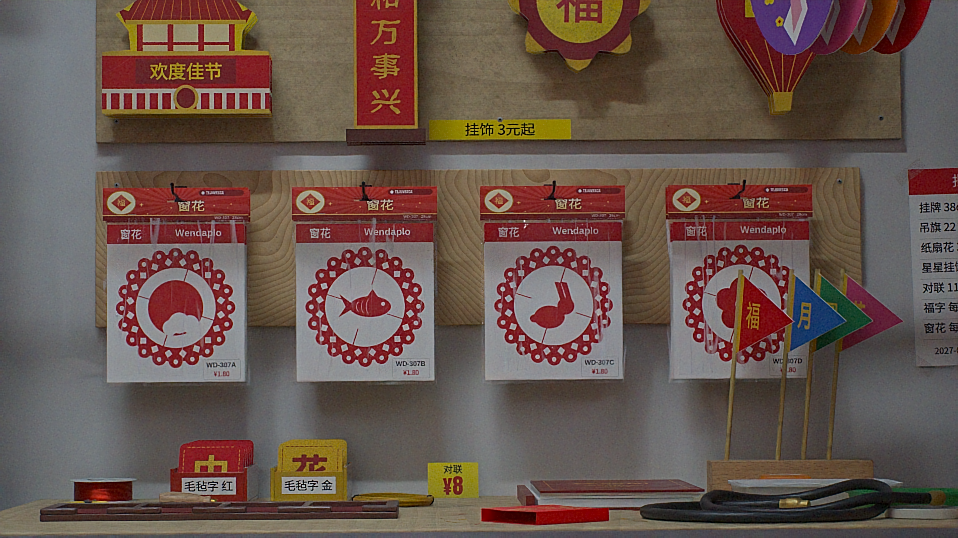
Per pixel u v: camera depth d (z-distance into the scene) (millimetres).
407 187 3148
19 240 3215
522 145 3236
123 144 3224
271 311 3203
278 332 3216
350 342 3136
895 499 2616
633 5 3185
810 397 3227
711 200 3156
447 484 3153
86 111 3225
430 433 3214
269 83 3146
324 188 3146
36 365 3207
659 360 3225
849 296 3096
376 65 3149
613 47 3182
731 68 3233
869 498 2604
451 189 3217
